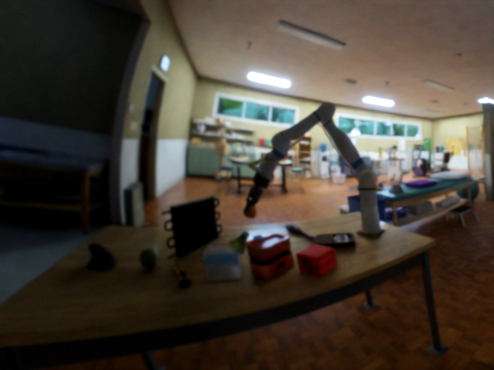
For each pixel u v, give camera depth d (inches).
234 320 6.63
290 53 133.00
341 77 197.76
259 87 199.58
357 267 22.82
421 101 327.14
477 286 54.60
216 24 74.42
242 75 155.67
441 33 134.37
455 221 122.42
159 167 46.75
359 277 21.15
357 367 18.73
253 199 20.31
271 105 219.56
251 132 187.12
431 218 128.18
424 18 116.26
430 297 31.43
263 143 196.62
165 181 52.55
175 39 59.71
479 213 137.51
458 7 108.75
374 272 23.34
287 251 19.00
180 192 61.10
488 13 115.62
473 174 348.65
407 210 115.85
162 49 45.78
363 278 22.67
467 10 111.90
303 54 138.47
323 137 281.90
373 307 39.74
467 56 172.65
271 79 175.91
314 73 179.20
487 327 35.40
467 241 92.09
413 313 40.02
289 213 100.88
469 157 446.70
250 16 80.74
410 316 38.61
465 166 447.66
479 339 31.27
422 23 121.11
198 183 92.80
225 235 18.01
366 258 25.94
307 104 267.08
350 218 43.57
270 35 104.03
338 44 128.73
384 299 44.49
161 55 45.83
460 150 460.18
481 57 176.11
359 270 22.13
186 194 63.45
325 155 266.98
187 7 51.10
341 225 38.11
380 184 220.05
